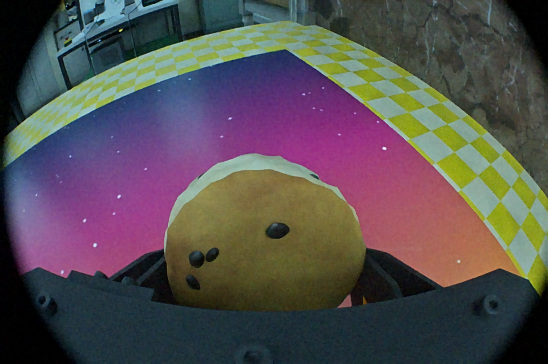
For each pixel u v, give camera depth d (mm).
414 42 356
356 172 235
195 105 321
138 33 2291
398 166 239
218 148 261
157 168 244
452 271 161
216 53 458
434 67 342
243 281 73
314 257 76
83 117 336
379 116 299
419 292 78
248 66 398
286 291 77
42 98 1977
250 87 346
